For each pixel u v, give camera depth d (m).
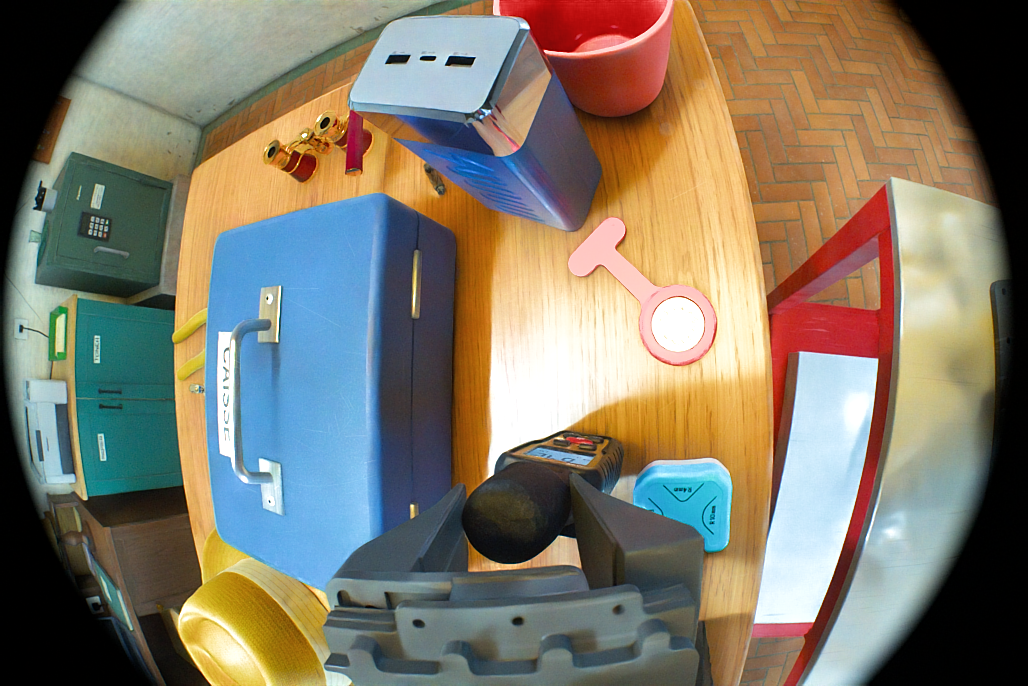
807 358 0.735
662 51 0.219
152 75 1.456
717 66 1.125
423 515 0.136
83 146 1.307
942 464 0.211
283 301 0.267
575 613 0.078
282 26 1.475
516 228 0.313
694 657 0.071
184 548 1.305
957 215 0.217
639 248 0.282
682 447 0.263
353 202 0.253
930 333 0.228
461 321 0.322
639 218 0.283
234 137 1.923
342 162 0.378
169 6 1.070
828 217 0.995
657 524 0.109
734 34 1.105
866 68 0.928
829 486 0.689
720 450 0.254
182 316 0.462
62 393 0.999
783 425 0.798
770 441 0.243
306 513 0.250
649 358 0.275
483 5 1.441
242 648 0.269
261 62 1.684
